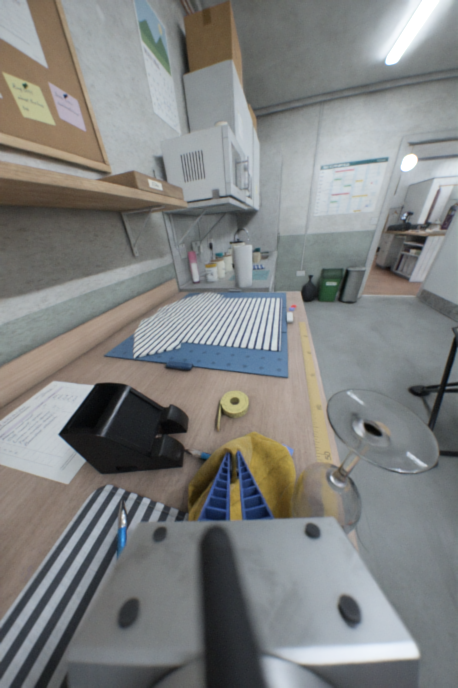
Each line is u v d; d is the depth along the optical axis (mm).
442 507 853
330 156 2372
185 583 60
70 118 526
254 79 1783
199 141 823
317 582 58
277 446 285
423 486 931
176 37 961
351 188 2492
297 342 580
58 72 482
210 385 452
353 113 2106
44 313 531
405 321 2404
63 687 146
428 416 1254
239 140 1234
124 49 674
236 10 1151
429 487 924
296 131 2324
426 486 929
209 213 1333
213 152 833
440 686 503
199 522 83
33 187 334
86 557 216
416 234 3616
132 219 812
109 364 566
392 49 1480
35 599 190
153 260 974
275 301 879
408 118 2009
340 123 2182
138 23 715
